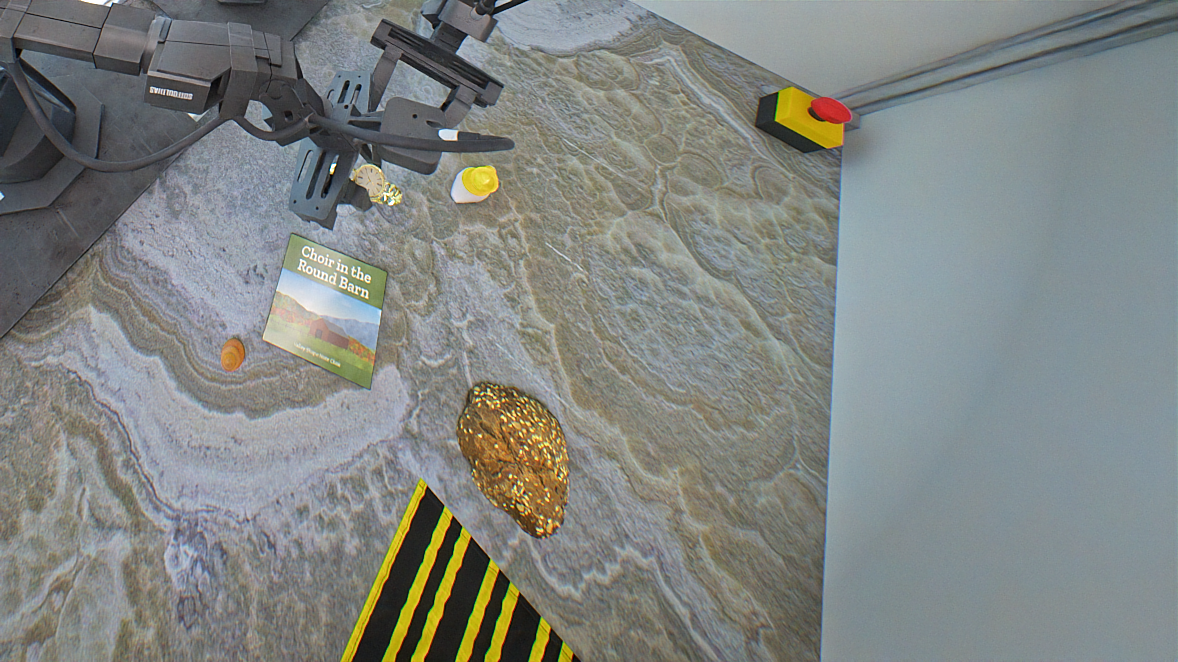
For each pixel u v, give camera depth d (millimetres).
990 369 389
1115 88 431
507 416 440
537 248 562
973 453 369
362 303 518
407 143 239
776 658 372
